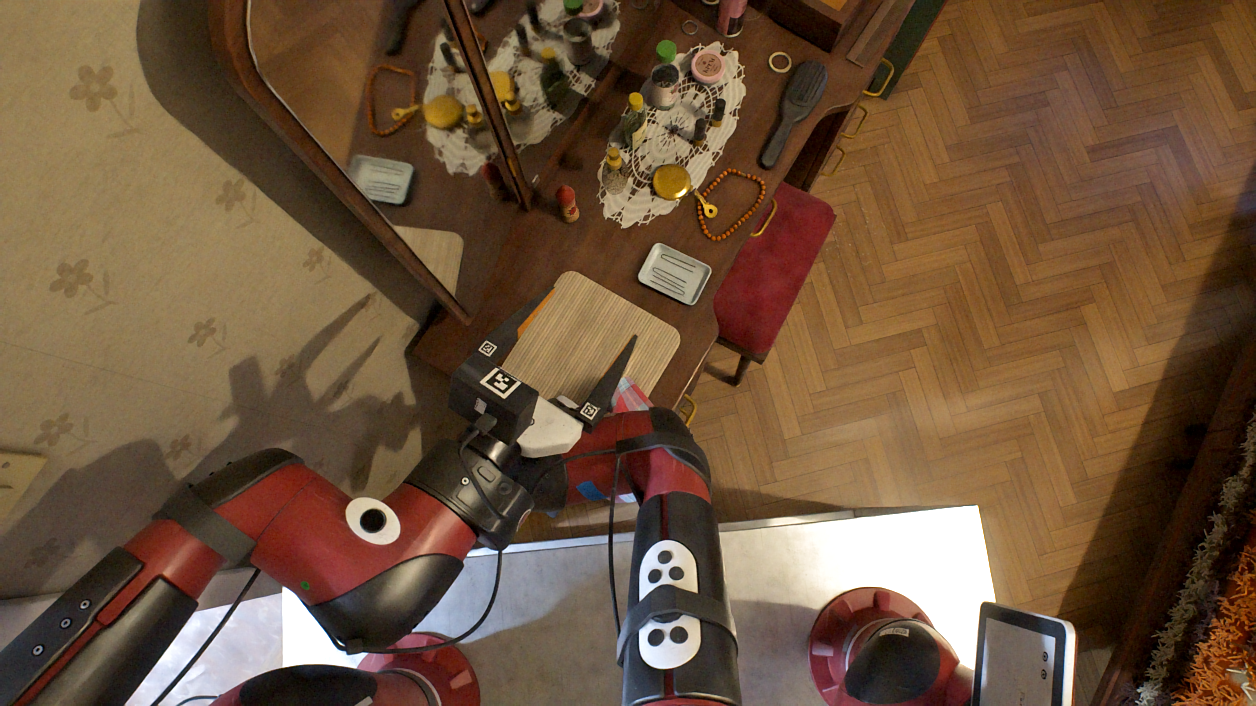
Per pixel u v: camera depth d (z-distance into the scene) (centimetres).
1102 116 207.0
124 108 53.0
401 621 55.8
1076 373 191.0
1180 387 189.9
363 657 111.5
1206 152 204.3
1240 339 192.5
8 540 64.3
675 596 55.6
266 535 54.4
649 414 72.5
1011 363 191.7
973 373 191.3
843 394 190.5
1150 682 143.7
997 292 196.0
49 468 64.5
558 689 110.2
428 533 57.8
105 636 47.7
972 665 110.3
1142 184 202.4
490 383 57.6
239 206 69.4
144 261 62.3
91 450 68.1
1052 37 212.7
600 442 70.9
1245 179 202.5
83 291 58.2
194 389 77.6
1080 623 177.6
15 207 49.4
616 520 184.2
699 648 54.1
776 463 186.8
